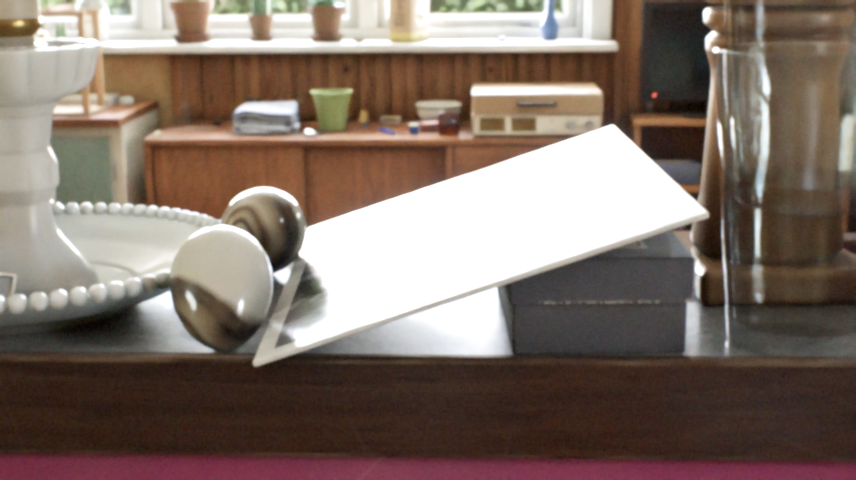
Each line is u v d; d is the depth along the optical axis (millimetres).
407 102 3814
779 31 491
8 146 493
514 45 3636
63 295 440
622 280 439
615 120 3798
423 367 423
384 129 3540
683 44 3634
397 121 3750
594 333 446
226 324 441
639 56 3752
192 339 468
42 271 497
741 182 509
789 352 448
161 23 3894
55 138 3472
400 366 423
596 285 440
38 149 500
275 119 3507
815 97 500
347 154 3480
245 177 3487
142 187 3683
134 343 464
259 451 432
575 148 579
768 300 504
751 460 425
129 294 455
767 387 419
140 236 574
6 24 482
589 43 3628
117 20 3906
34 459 442
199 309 442
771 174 503
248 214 531
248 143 3453
